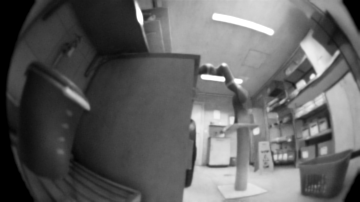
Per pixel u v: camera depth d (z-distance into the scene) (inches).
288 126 80.10
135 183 12.81
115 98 18.31
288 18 46.41
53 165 3.62
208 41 86.20
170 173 13.88
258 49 83.69
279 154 71.78
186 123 16.99
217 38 82.17
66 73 12.48
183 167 14.32
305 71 58.13
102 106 17.56
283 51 76.51
